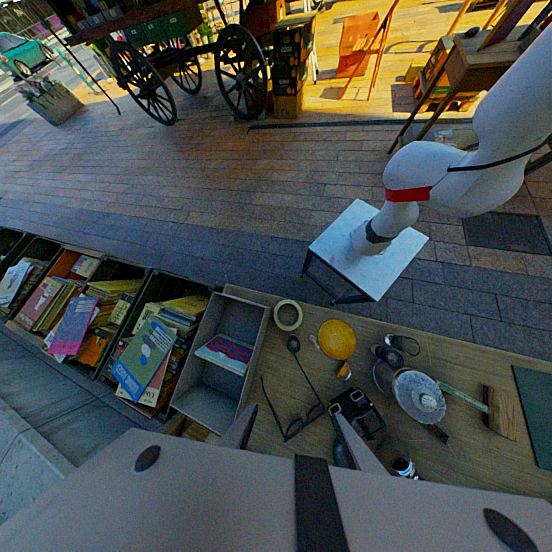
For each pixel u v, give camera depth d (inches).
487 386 12.60
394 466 10.83
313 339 15.30
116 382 21.31
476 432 11.97
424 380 11.02
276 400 15.04
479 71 30.79
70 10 67.42
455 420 12.43
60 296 29.35
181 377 13.33
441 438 11.98
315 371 15.40
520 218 44.57
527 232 42.89
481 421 12.14
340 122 75.79
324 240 26.09
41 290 29.80
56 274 34.54
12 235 42.73
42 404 28.81
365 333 15.89
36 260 37.73
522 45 28.62
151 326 22.23
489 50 30.41
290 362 16.06
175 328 21.92
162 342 21.06
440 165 10.86
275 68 67.12
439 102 63.46
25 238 37.71
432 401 10.00
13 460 21.70
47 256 41.26
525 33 29.14
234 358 14.26
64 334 24.20
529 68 6.32
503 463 11.14
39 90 138.79
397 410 13.28
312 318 17.30
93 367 24.74
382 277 22.31
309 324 17.13
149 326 22.28
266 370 16.16
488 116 7.79
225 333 18.18
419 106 46.98
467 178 9.91
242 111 88.01
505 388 12.60
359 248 23.66
